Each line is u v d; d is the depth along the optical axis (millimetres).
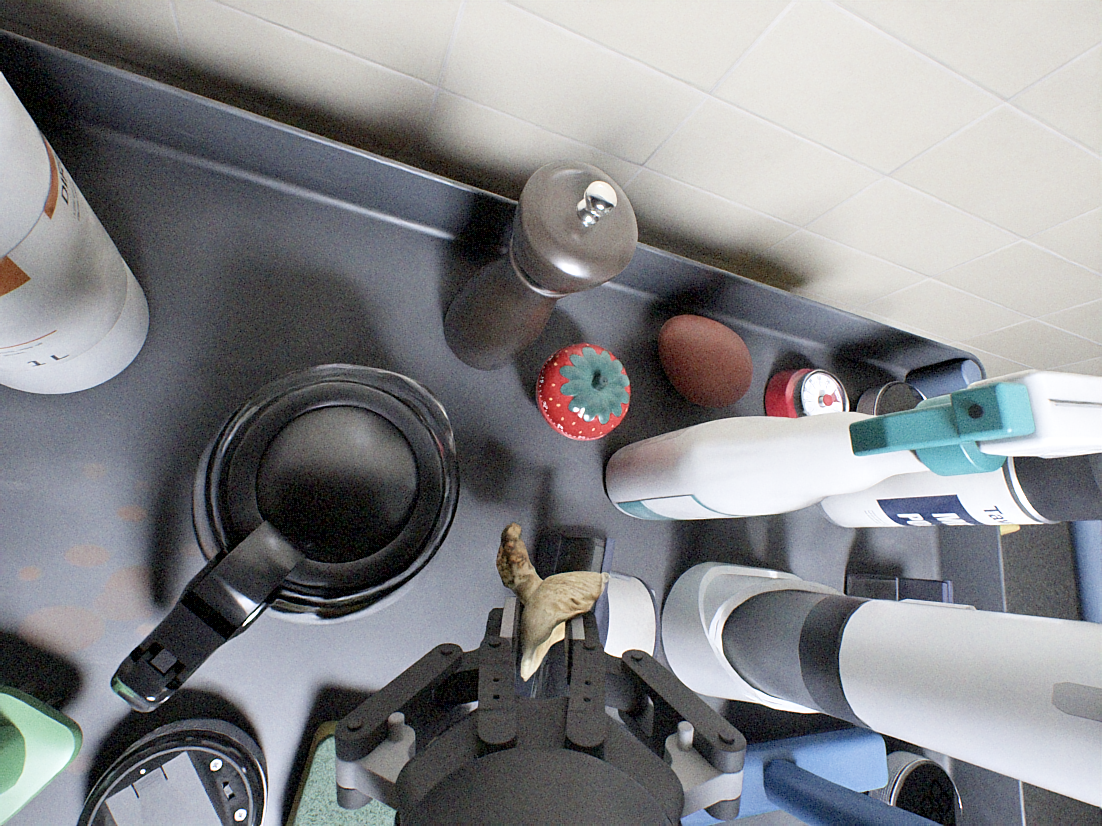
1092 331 861
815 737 413
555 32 469
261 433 225
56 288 220
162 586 306
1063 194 588
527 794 128
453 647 228
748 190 633
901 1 416
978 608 489
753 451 299
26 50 284
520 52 491
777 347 505
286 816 307
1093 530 482
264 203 363
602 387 349
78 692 285
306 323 359
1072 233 647
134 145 340
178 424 323
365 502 226
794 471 286
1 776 234
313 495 219
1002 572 479
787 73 483
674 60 483
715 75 493
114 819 259
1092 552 479
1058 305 799
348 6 465
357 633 337
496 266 316
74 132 330
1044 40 433
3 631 279
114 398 313
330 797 289
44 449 298
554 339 423
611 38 469
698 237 729
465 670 222
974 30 431
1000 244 680
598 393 355
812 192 626
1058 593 1802
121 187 334
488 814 125
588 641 233
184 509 316
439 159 635
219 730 289
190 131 330
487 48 490
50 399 303
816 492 290
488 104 551
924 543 529
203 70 546
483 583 370
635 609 333
